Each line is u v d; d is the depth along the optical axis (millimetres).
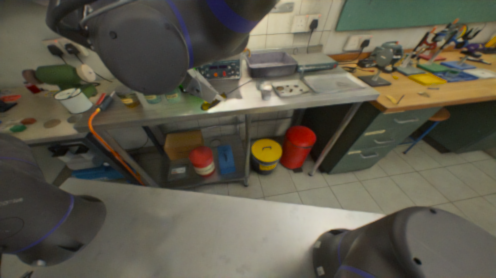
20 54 858
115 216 502
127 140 1446
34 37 816
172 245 444
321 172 1413
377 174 1397
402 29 1094
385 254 221
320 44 1079
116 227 479
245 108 668
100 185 579
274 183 1353
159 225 481
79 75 767
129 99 651
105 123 613
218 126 1429
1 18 747
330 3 913
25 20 765
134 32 158
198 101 711
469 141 1347
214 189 1324
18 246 339
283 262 413
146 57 177
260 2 172
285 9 893
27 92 922
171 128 1423
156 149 1592
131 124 634
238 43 258
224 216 496
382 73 1016
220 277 395
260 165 1283
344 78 840
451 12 1037
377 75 891
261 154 1248
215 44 249
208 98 425
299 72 909
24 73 736
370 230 268
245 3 174
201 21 219
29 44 833
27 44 832
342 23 980
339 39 1075
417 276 183
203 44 239
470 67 1013
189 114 645
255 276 395
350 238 316
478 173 1386
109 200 539
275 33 984
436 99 795
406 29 1099
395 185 1321
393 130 956
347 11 935
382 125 896
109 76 1014
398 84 911
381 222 255
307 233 459
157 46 178
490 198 1231
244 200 531
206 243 446
